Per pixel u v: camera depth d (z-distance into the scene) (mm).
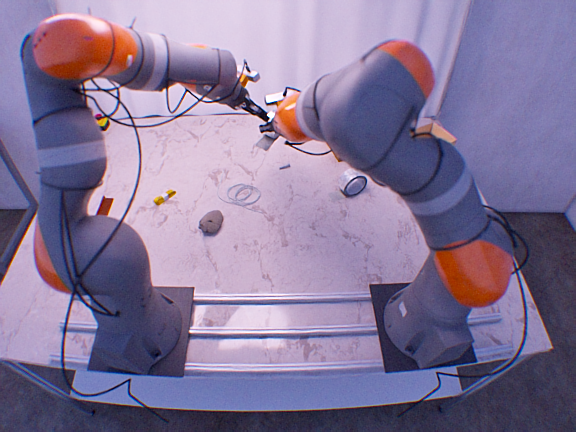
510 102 1856
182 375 878
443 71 1612
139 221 1278
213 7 1380
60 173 580
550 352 1778
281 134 916
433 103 1753
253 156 1541
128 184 1416
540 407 1563
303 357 946
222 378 913
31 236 1217
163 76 734
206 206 1333
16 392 1590
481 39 1588
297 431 1569
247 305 1055
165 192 1353
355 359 941
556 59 1615
